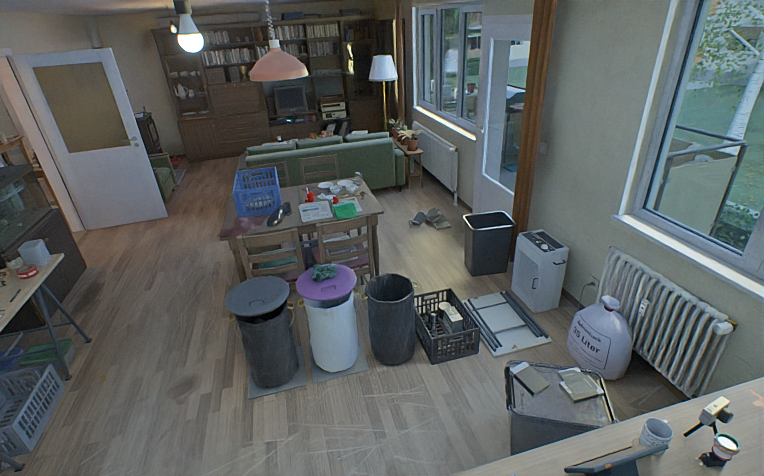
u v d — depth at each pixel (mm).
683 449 1364
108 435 2392
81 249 4505
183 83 6972
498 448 2176
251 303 2328
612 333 2366
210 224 4875
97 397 2648
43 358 2806
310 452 2221
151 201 4986
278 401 2534
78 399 2643
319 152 4842
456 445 2206
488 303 3219
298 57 7044
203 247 4374
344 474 2103
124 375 2805
